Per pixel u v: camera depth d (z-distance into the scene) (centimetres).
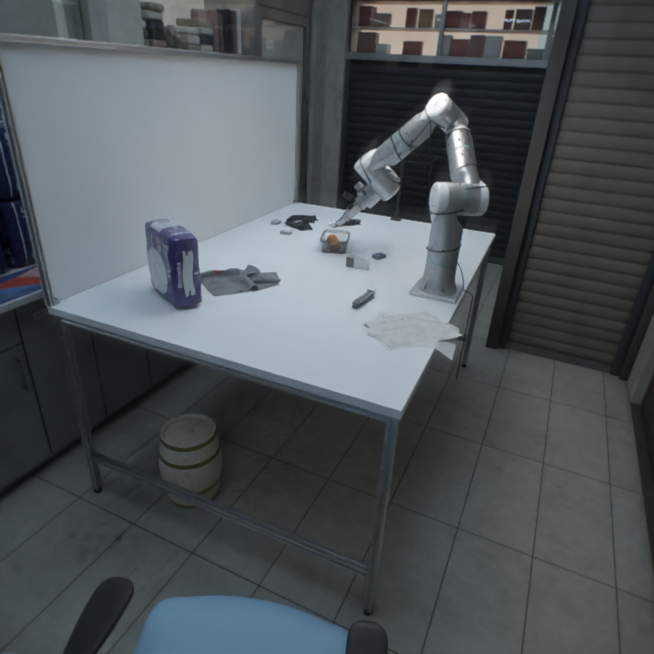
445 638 167.5
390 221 300.2
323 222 290.6
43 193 164.4
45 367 211.0
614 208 290.5
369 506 216.9
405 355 157.2
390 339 166.0
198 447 197.5
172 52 199.6
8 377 196.6
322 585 182.5
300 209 314.9
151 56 192.8
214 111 234.6
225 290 194.9
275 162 296.4
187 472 199.7
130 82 186.5
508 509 219.4
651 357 283.7
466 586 185.0
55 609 169.5
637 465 249.4
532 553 199.6
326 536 201.8
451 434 263.8
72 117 167.9
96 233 187.9
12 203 200.7
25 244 209.1
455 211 185.6
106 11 268.5
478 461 246.0
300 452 245.3
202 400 279.1
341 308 186.1
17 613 167.6
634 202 284.9
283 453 244.0
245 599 122.2
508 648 165.6
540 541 204.9
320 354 155.1
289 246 248.0
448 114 195.6
